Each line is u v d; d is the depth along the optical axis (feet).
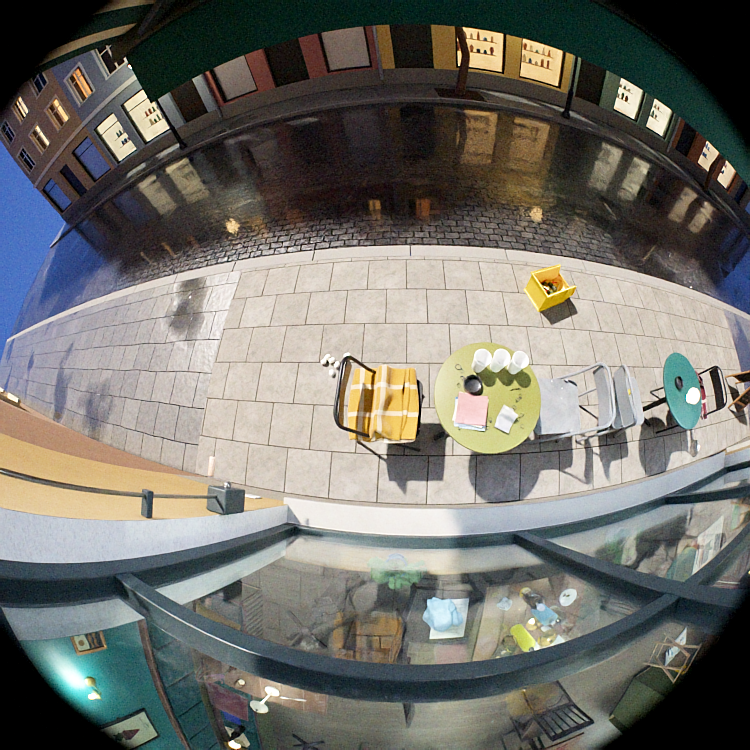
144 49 0.506
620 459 5.569
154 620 0.903
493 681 0.646
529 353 7.115
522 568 5.173
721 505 3.326
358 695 0.710
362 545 4.102
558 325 7.260
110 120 16.230
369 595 5.524
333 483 6.688
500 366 4.376
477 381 4.680
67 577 0.639
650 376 6.120
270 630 5.286
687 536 1.896
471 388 4.654
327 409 7.379
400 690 0.705
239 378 8.076
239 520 3.136
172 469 6.814
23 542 0.480
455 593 4.137
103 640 1.675
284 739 3.109
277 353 8.178
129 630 2.471
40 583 0.405
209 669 3.150
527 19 0.449
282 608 5.553
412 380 5.598
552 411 5.097
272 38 0.788
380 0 0.556
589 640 0.642
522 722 2.475
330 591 4.403
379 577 3.730
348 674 0.784
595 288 7.496
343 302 8.472
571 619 2.708
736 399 4.018
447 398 4.683
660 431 5.320
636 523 3.356
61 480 1.514
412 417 5.413
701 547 1.417
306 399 7.555
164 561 1.604
